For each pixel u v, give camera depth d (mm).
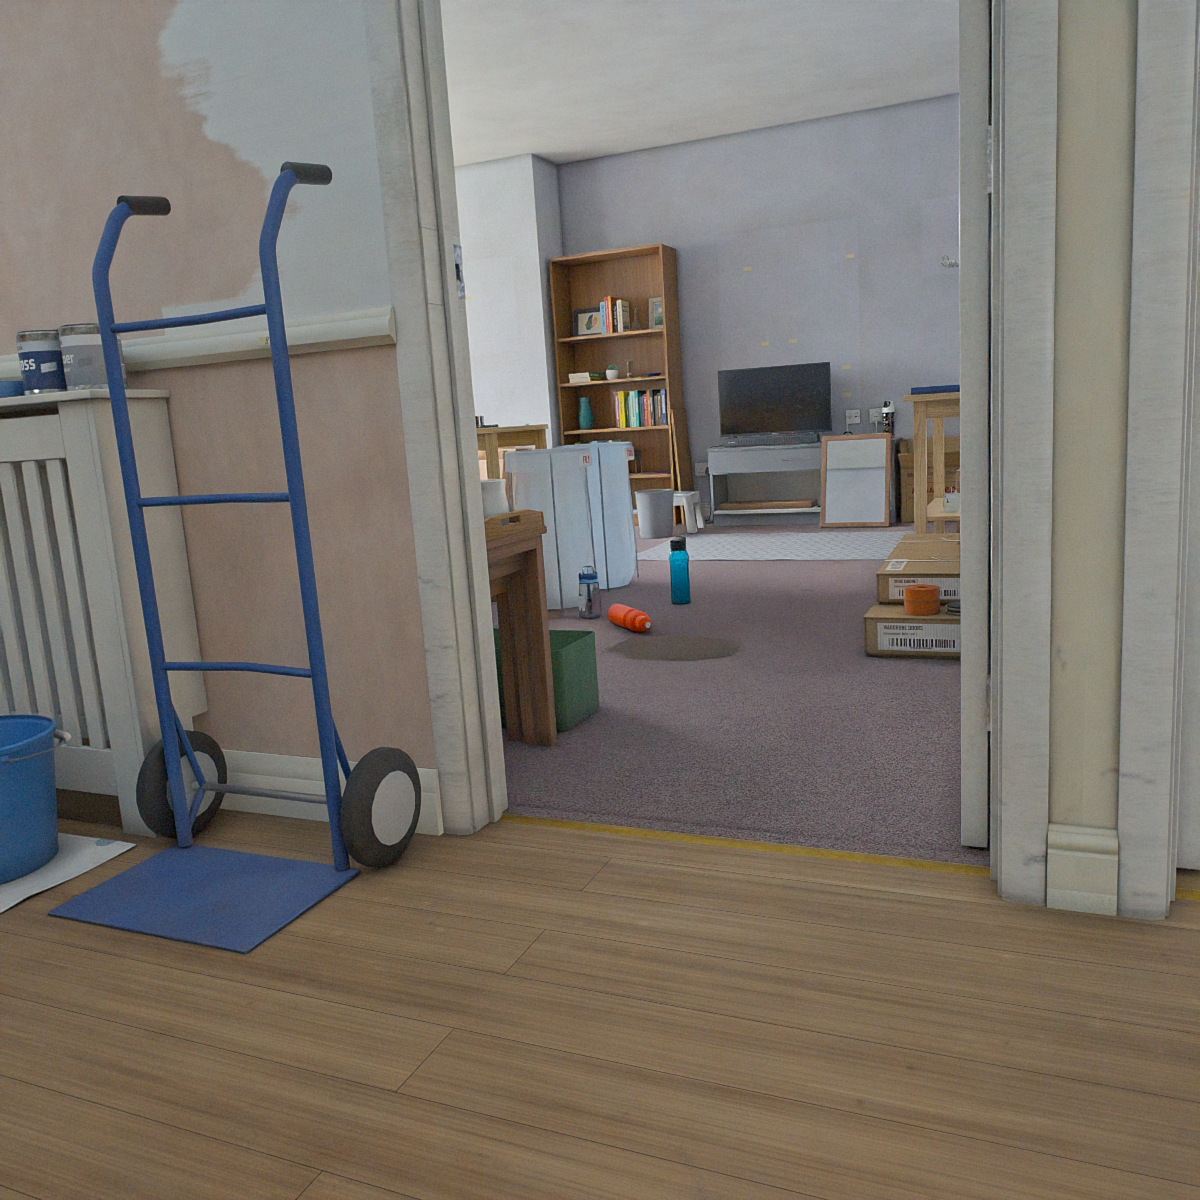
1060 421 1322
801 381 6268
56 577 1992
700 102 5670
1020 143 1268
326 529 1814
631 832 1769
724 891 1535
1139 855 1365
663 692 2662
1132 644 1322
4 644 2097
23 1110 1127
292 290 1749
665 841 1729
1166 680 1317
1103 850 1382
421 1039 1211
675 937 1409
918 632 2820
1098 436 1308
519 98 5398
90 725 1911
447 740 1787
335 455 1776
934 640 2807
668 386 6517
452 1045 1195
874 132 6028
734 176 6397
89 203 1894
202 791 1850
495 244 6716
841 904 1472
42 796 1769
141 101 1803
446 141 1706
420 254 1648
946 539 3568
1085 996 1211
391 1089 1122
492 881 1620
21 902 1654
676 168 6532
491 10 4234
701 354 6691
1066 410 1317
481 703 1822
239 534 1896
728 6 4353
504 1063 1155
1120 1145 970
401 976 1354
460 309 1752
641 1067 1132
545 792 1995
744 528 6249
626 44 4718
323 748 1633
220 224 1784
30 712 1981
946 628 2788
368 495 1764
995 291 1368
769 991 1264
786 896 1507
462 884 1616
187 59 1748
